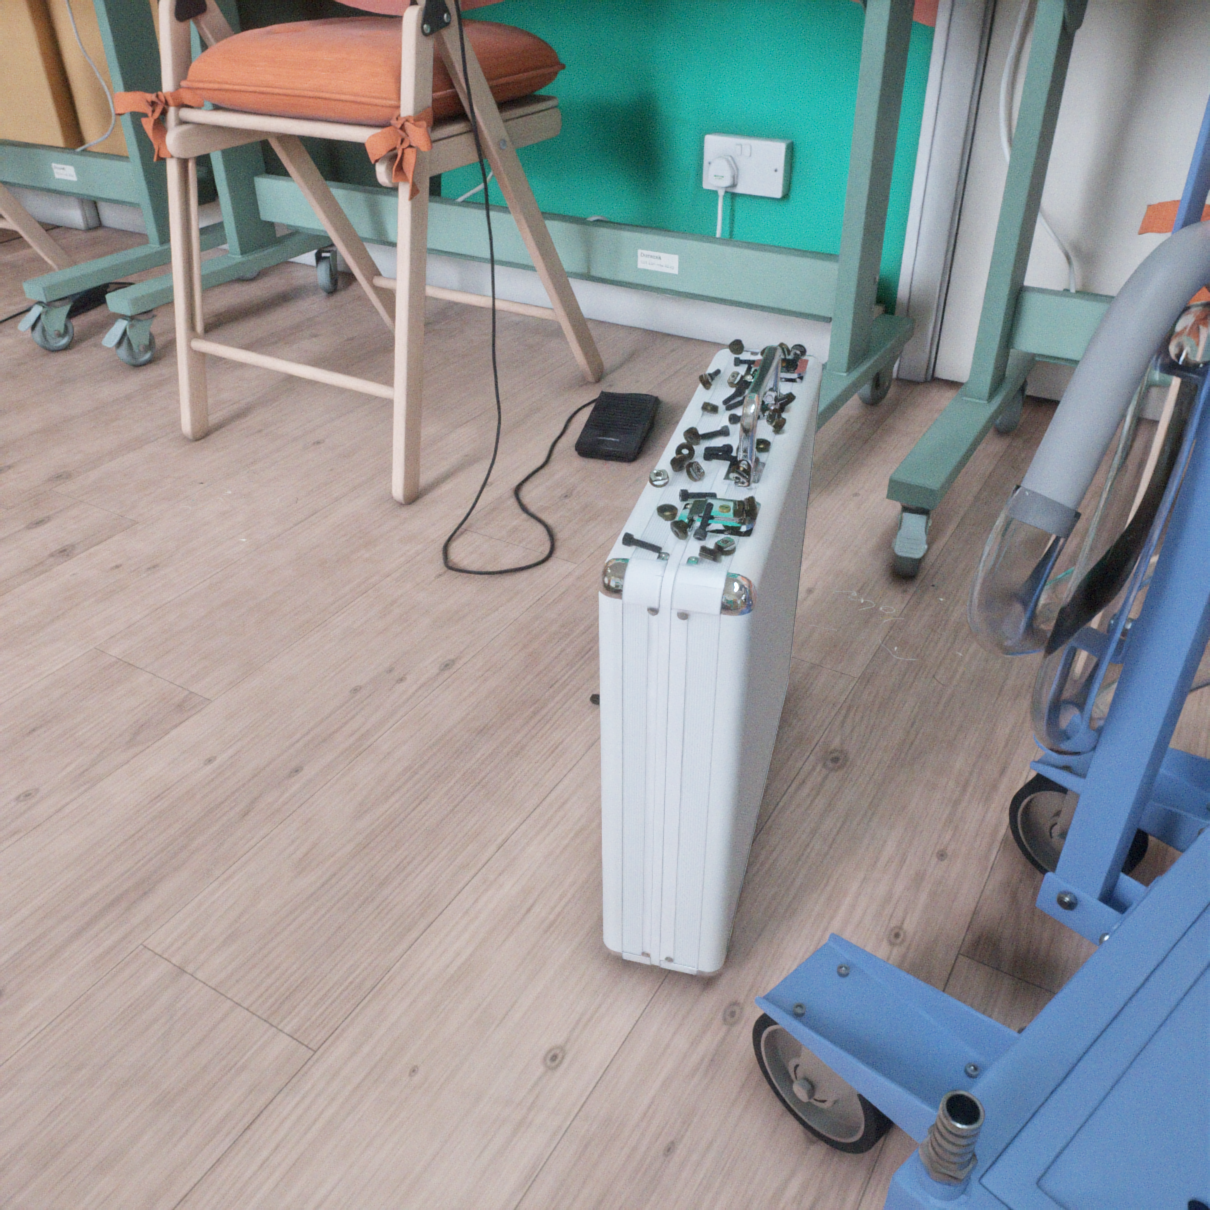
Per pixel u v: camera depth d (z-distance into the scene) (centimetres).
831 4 162.9
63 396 182.5
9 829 98.4
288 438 167.5
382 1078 77.5
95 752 107.1
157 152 148.8
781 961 85.6
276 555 138.3
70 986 84.2
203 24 147.2
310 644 122.0
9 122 268.2
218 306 220.8
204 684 116.1
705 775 71.0
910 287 176.1
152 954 86.7
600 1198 70.3
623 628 66.2
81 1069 78.3
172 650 121.3
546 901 90.9
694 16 174.3
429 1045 79.7
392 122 126.6
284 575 134.3
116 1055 79.2
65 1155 72.9
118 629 124.9
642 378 186.3
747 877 92.9
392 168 130.7
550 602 128.7
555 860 94.7
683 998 82.9
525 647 121.2
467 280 222.7
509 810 99.9
